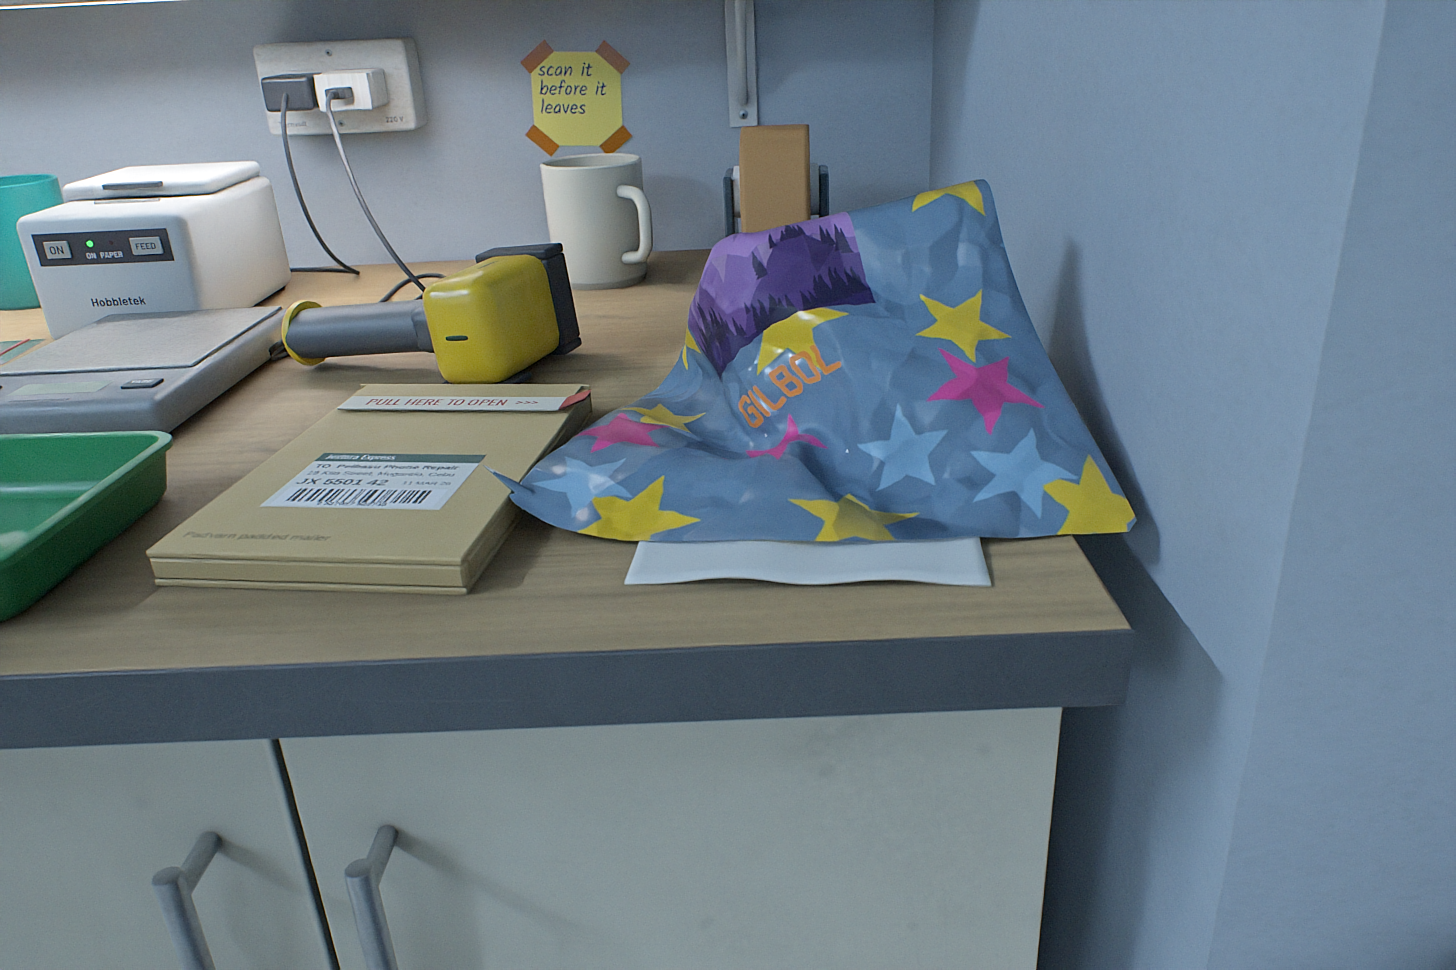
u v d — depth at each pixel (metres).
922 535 0.428
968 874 0.451
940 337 0.490
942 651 0.371
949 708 0.380
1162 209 0.430
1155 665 0.459
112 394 0.573
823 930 0.464
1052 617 0.378
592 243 0.819
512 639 0.380
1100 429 0.516
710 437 0.534
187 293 0.735
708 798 0.434
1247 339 0.363
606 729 0.420
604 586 0.412
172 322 0.697
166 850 0.444
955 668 0.373
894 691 0.377
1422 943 0.414
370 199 0.944
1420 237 0.303
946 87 0.847
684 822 0.439
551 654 0.371
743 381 0.508
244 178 0.819
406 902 0.456
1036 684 0.376
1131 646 0.370
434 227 0.954
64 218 0.717
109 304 0.738
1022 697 0.379
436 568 0.407
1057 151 0.566
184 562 0.421
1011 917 0.461
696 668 0.373
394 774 0.428
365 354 0.661
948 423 0.464
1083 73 0.519
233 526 0.438
